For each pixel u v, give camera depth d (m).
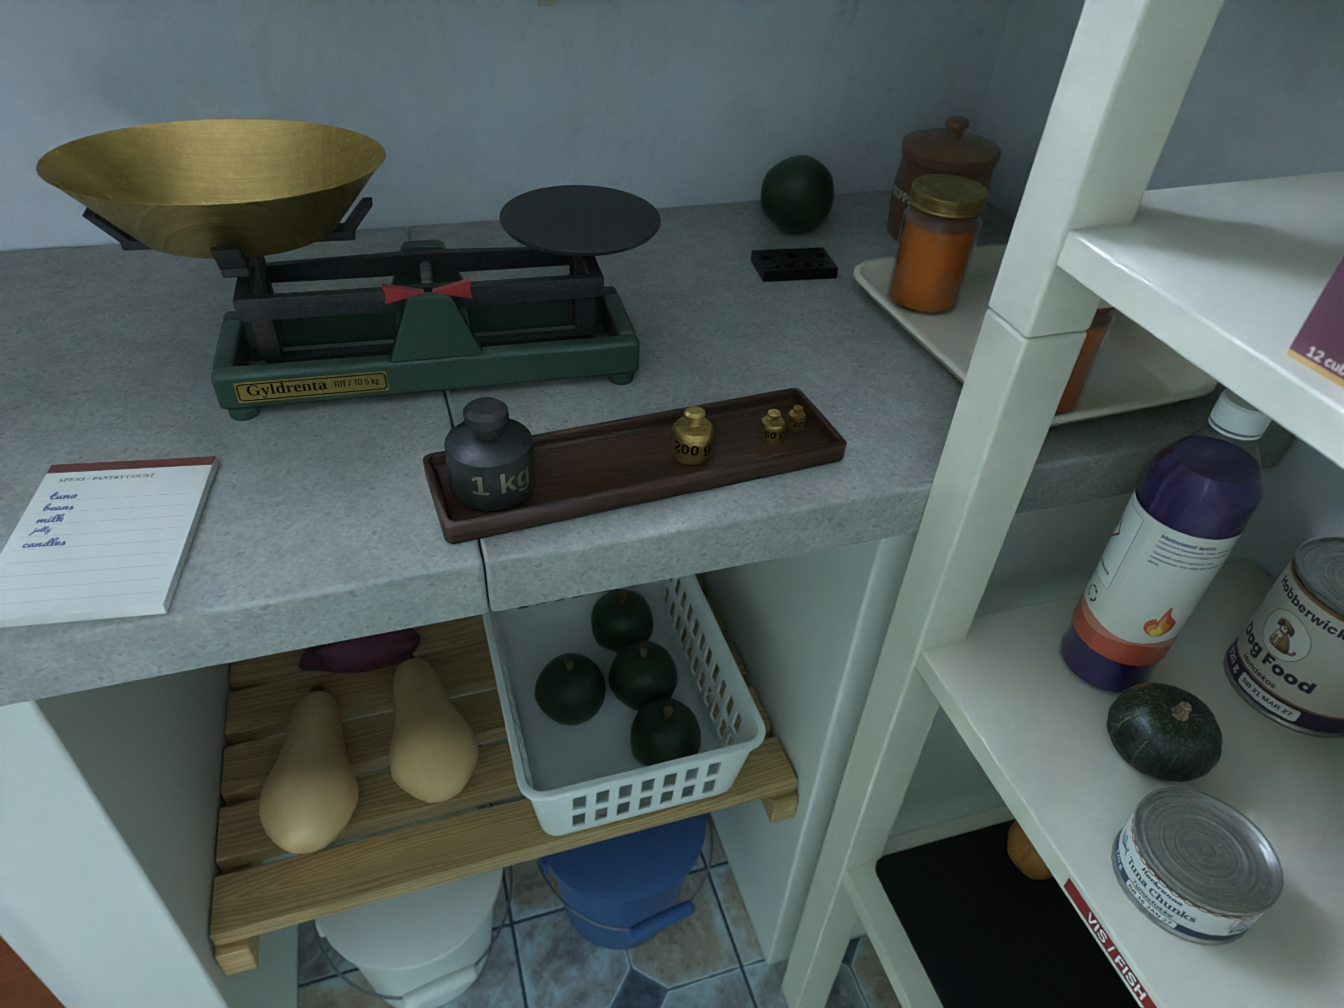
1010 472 0.636
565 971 1.272
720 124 1.030
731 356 0.818
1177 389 0.798
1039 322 0.553
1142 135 0.489
